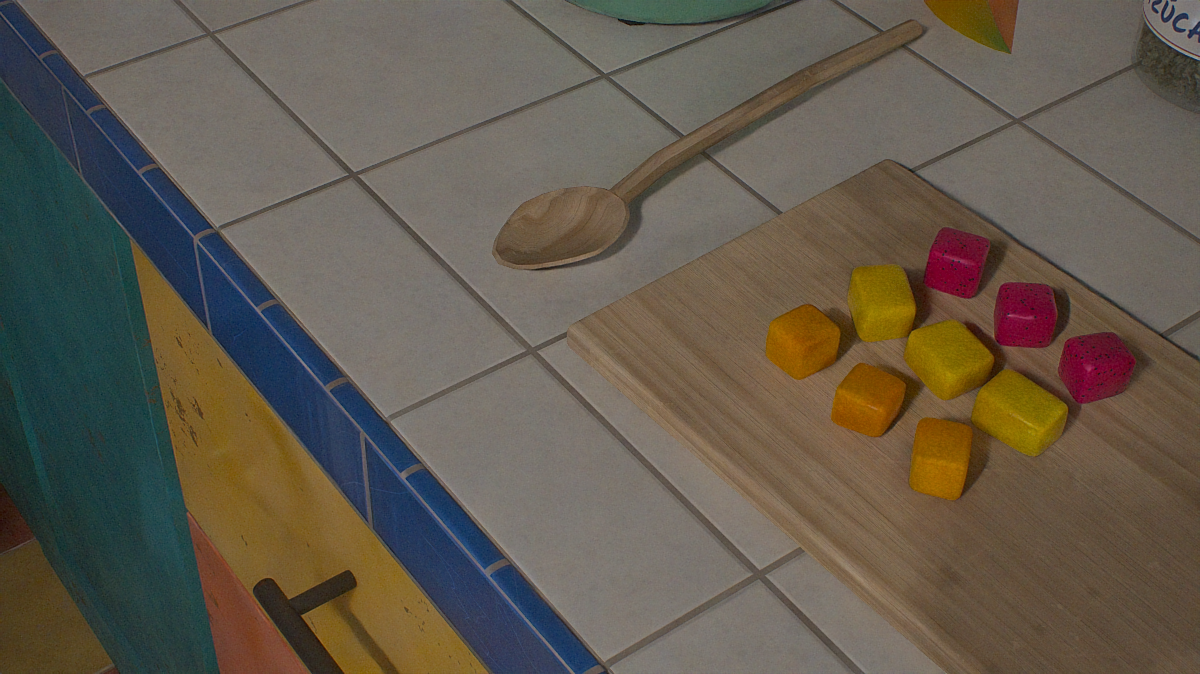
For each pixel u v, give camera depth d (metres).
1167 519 0.645
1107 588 0.620
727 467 0.662
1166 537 0.639
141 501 1.172
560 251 0.766
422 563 0.689
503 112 0.852
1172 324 0.748
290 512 0.868
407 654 0.798
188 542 1.133
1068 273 0.772
